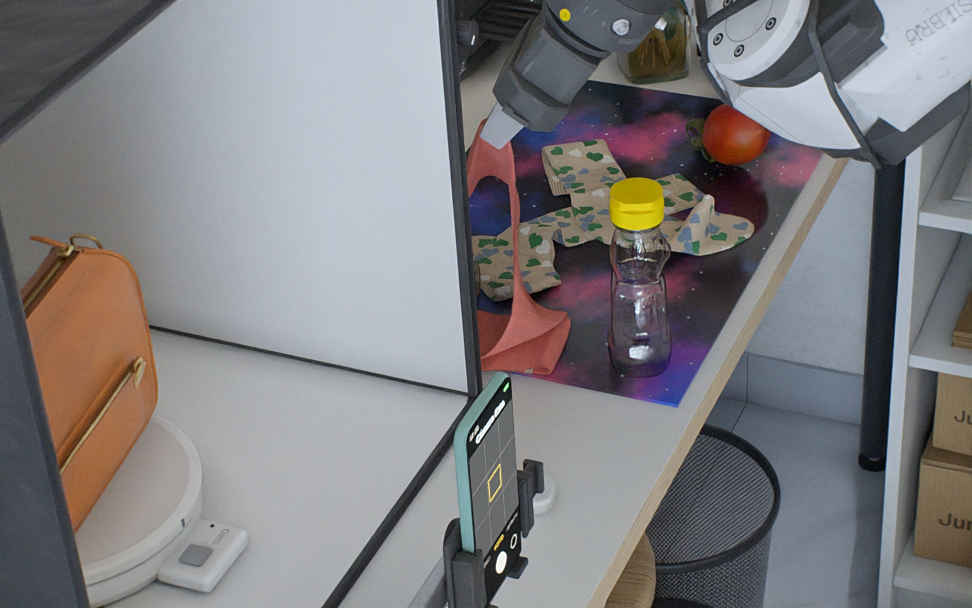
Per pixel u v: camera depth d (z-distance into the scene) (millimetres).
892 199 2479
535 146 1911
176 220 1605
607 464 1517
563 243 1755
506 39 1984
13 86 988
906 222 2157
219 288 1626
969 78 1170
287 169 1529
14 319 987
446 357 1568
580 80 1499
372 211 1518
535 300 1697
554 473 1512
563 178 1851
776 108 1228
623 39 1479
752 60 1187
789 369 2796
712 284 1702
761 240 1754
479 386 1579
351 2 1422
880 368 2621
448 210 1488
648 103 1968
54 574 1090
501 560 1309
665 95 1979
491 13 2023
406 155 1476
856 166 2592
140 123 1564
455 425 1555
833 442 2773
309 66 1468
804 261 2702
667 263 1732
